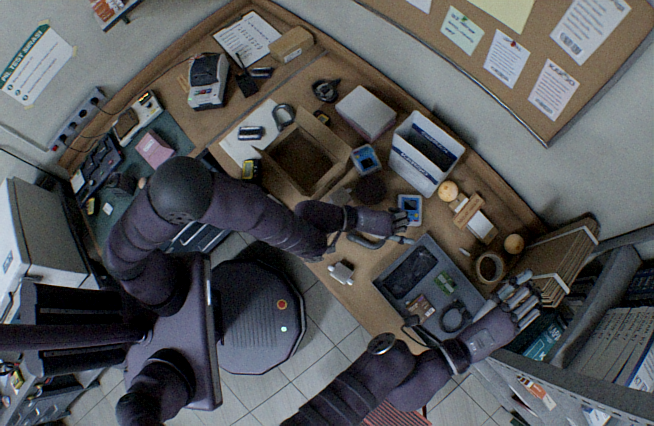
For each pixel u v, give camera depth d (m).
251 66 1.124
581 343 0.455
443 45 0.646
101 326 0.592
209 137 1.062
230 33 1.186
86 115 1.033
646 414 0.157
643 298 0.386
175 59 1.197
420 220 0.885
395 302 0.857
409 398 0.408
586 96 0.406
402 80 0.930
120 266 0.565
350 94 0.979
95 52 0.894
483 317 0.431
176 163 0.403
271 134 1.034
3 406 0.865
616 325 0.395
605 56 0.313
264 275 1.521
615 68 0.310
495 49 0.525
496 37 0.499
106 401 1.653
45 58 0.726
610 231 0.554
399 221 0.770
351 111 0.963
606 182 0.492
